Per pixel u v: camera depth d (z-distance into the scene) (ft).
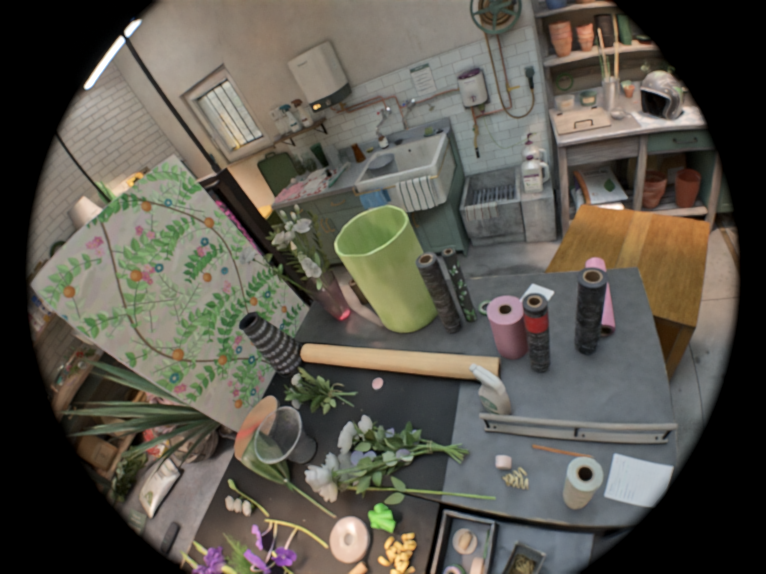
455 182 8.057
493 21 5.605
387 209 3.582
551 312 3.274
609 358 2.686
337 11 6.745
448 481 2.536
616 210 5.363
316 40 7.376
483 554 2.214
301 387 3.718
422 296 3.570
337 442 3.187
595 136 5.386
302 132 8.814
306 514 2.752
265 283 4.473
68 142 8.025
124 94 9.649
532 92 6.741
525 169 6.891
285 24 7.234
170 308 3.278
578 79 6.373
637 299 2.943
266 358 3.874
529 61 6.422
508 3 5.243
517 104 7.193
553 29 5.420
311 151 9.926
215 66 8.542
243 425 3.731
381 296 3.458
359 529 2.446
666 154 6.783
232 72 8.574
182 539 3.700
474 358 3.022
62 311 2.356
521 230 7.823
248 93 8.979
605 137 5.334
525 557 2.016
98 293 2.660
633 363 2.557
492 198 8.540
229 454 4.527
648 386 2.371
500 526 2.358
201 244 3.671
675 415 4.133
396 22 6.631
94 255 2.651
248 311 4.180
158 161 10.914
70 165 8.179
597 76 6.183
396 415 3.156
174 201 3.406
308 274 3.668
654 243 4.554
